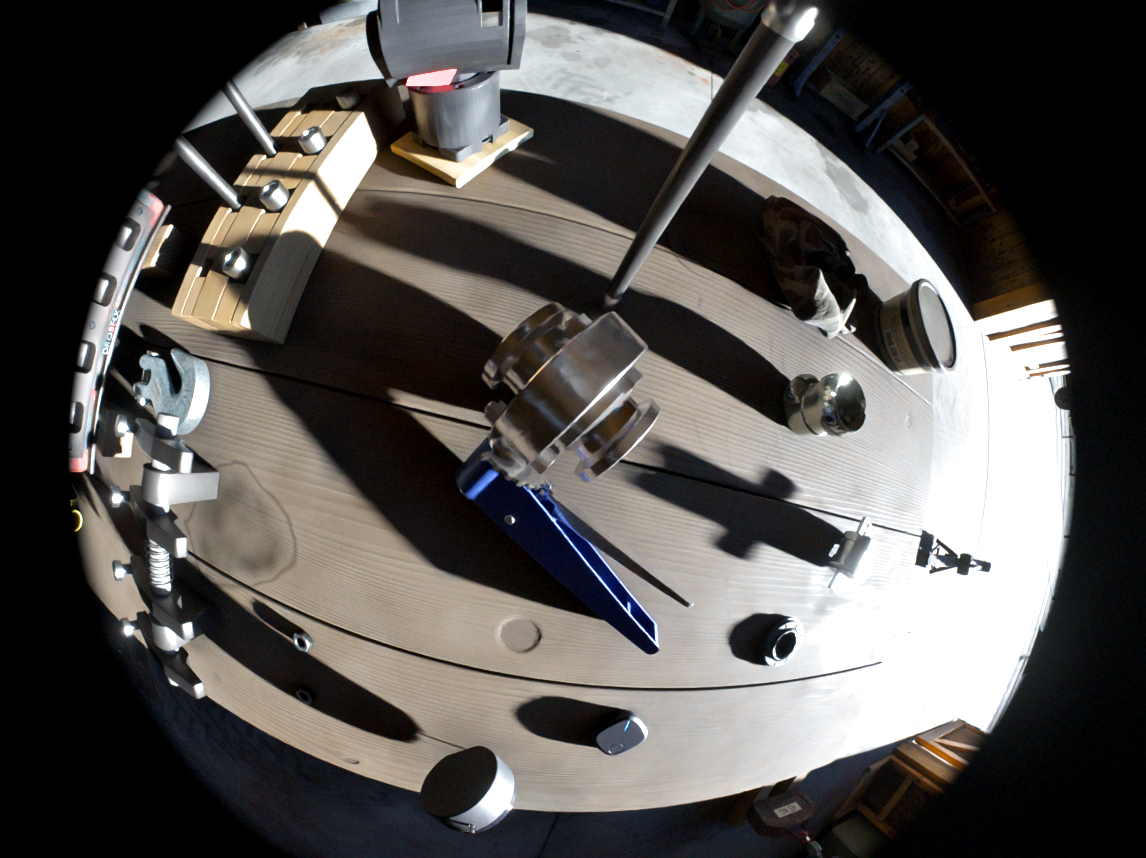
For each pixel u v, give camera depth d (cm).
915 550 25.1
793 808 90.1
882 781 131.0
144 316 14.2
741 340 21.8
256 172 12.5
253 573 16.5
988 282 138.6
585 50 106.6
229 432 16.4
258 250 12.9
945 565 85.6
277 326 16.1
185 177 14.2
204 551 15.7
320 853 73.8
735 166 22.6
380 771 17.1
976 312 150.2
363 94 13.7
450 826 11.8
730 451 21.4
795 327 22.6
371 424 18.2
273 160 12.7
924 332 18.3
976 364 150.8
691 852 105.6
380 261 18.3
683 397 21.0
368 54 88.7
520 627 19.2
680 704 20.6
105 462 13.0
